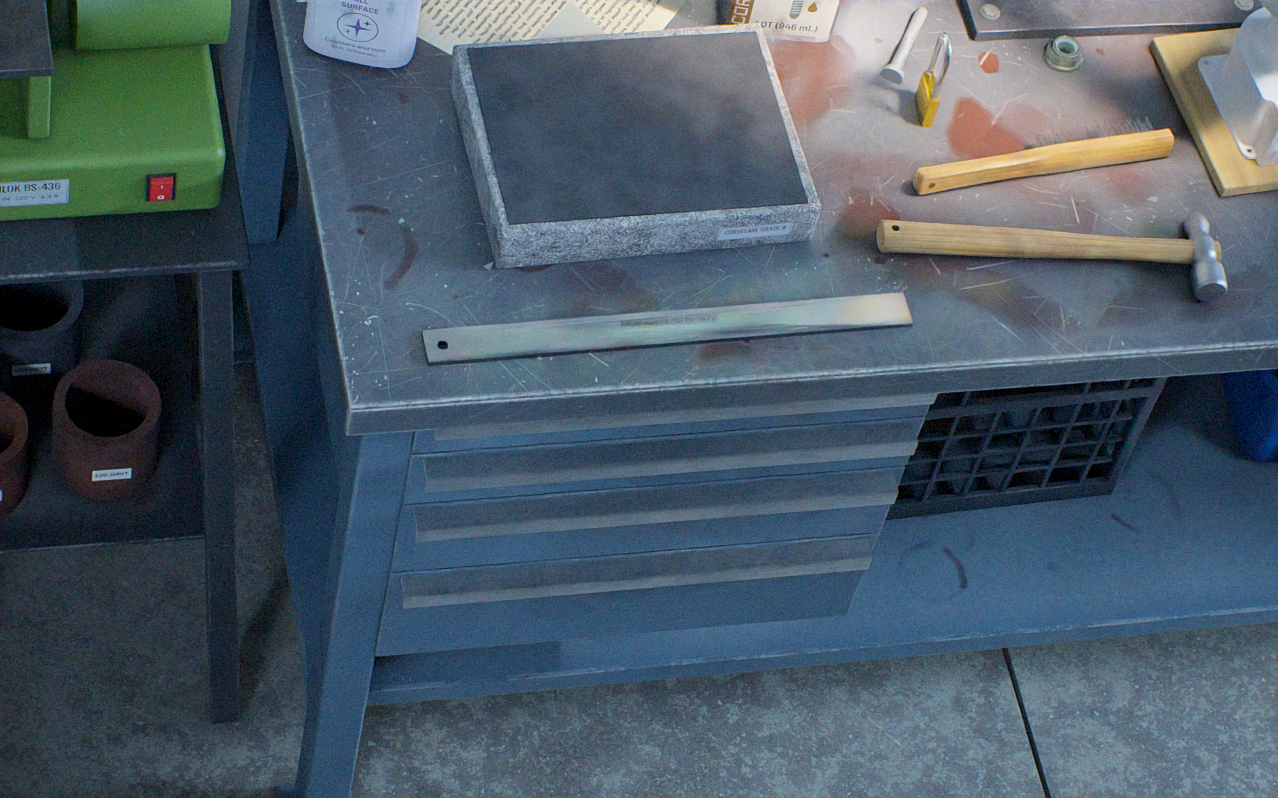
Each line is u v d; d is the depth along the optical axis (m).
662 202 3.070
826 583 3.434
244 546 3.887
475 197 3.105
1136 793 3.881
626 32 3.185
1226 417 3.940
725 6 3.249
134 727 3.728
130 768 3.698
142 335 3.661
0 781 3.663
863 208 3.170
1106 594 3.767
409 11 3.114
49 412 3.584
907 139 3.229
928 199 3.189
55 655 3.765
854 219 3.160
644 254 3.092
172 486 3.555
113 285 3.693
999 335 3.107
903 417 3.204
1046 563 3.779
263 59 3.601
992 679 3.941
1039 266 3.163
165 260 3.118
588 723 3.823
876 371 3.063
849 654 3.682
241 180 3.767
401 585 3.277
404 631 3.351
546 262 3.068
